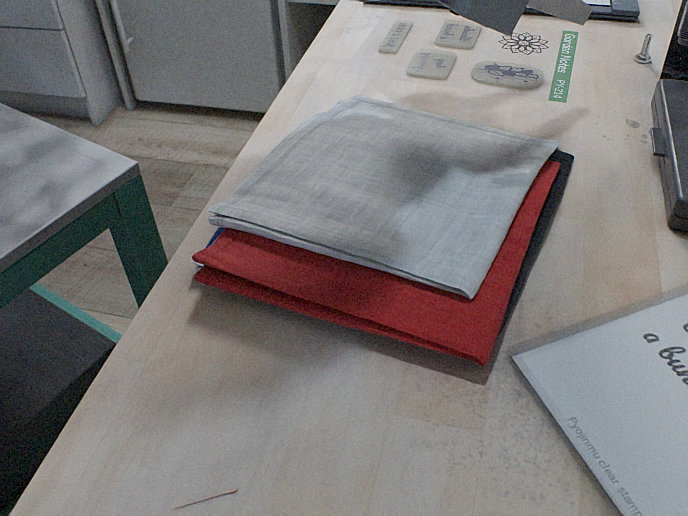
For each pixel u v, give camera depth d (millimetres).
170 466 289
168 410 310
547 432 294
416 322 320
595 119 476
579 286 357
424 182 401
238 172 445
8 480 832
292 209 387
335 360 328
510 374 317
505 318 335
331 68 545
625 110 483
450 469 283
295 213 384
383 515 269
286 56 1726
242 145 1827
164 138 1870
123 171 702
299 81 532
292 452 292
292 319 348
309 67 548
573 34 575
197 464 289
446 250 355
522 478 278
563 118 478
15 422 824
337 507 273
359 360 327
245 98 1845
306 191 399
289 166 419
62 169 709
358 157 422
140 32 1784
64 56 1764
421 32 587
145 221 757
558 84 512
